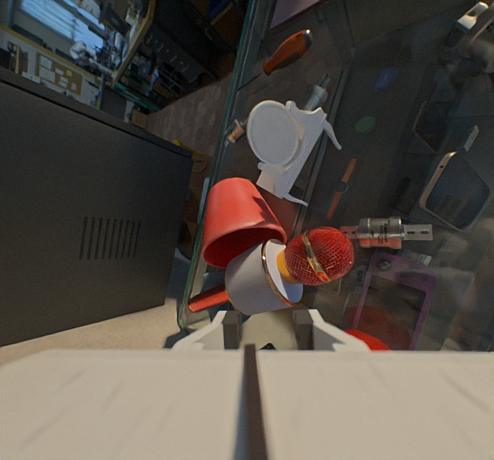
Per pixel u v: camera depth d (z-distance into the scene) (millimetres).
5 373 57
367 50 588
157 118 3630
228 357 59
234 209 185
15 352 289
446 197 212
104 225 342
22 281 286
